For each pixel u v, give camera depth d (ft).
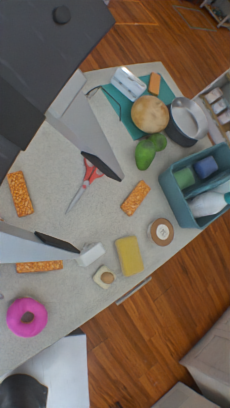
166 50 6.736
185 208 2.213
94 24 0.210
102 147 0.401
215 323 5.426
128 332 4.472
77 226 2.015
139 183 2.299
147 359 4.514
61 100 0.288
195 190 2.239
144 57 6.204
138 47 6.209
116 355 4.269
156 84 2.688
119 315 4.470
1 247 0.318
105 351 4.200
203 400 3.742
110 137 2.318
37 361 2.036
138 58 6.088
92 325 4.213
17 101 0.189
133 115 2.265
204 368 3.945
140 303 4.704
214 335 4.739
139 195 2.269
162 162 2.530
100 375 4.048
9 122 0.193
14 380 1.815
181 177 2.447
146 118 2.200
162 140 2.279
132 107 2.284
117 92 2.468
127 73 2.239
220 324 4.983
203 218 2.452
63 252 0.435
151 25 6.784
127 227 2.208
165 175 2.275
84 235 2.025
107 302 1.992
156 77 2.719
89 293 1.944
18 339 1.627
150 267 2.230
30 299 1.651
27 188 1.895
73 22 0.193
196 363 4.204
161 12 7.300
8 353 1.567
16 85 0.185
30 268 1.743
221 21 8.757
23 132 0.209
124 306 4.550
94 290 1.967
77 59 0.218
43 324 1.631
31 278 1.775
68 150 2.108
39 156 1.986
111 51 5.727
